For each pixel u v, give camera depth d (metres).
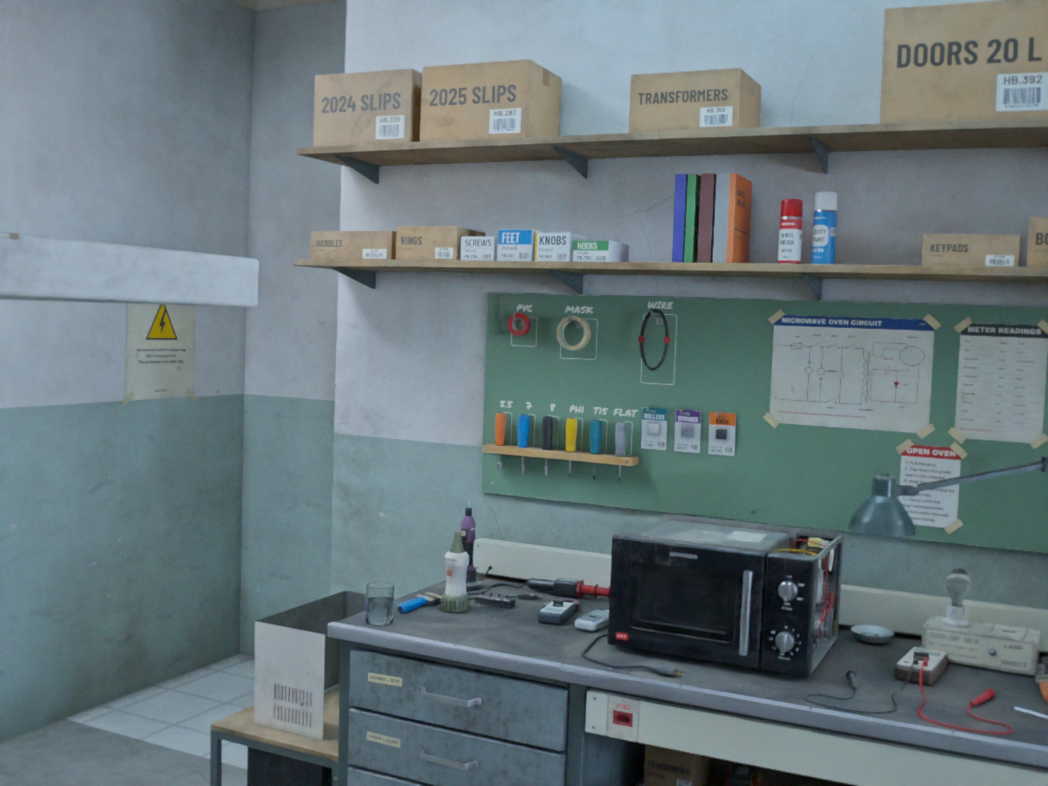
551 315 3.295
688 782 2.806
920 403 2.850
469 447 3.451
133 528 4.755
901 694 2.392
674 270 2.868
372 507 3.616
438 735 2.674
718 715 2.372
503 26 3.344
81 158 4.373
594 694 2.495
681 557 2.559
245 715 3.229
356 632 2.753
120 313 4.616
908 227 2.861
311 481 5.217
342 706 2.815
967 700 2.363
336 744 3.038
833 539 2.759
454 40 3.419
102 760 4.056
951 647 2.621
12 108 4.061
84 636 4.535
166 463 4.916
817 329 2.957
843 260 2.937
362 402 3.617
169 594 4.979
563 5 3.257
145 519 4.818
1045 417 2.721
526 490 3.353
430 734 2.684
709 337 3.088
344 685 2.809
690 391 3.118
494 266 3.076
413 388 3.531
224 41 5.081
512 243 3.087
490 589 3.231
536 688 2.554
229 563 5.344
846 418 2.933
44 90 4.186
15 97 4.069
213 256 0.384
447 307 3.466
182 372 4.970
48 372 4.294
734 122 2.792
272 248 5.264
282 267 5.243
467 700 2.635
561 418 3.294
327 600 3.469
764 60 3.006
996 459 2.775
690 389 3.118
